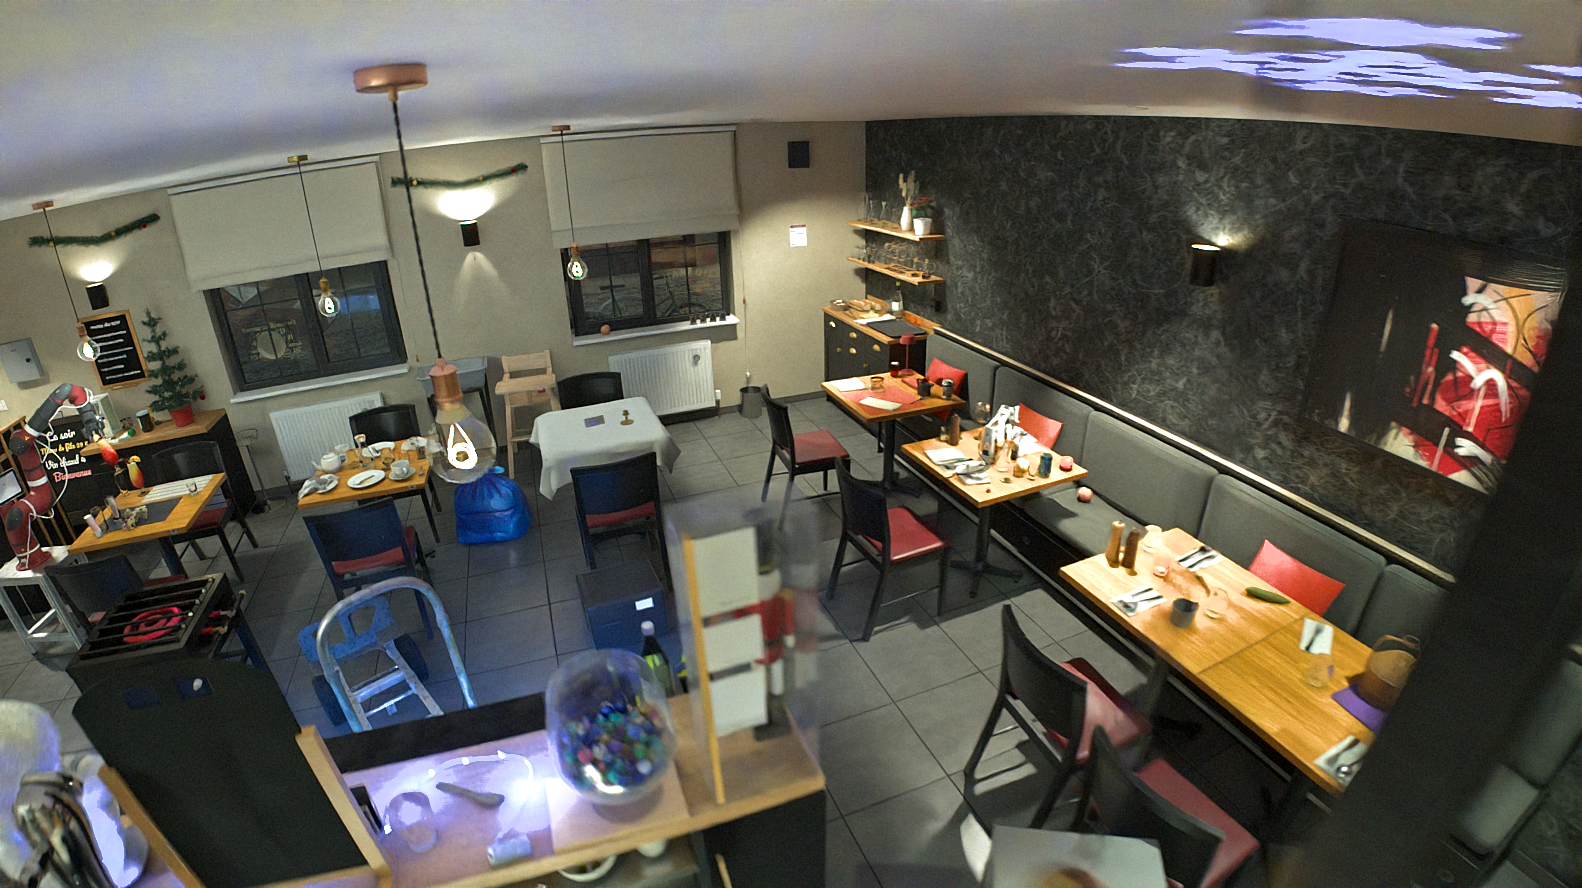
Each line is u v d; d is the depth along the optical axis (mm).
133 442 4098
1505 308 1788
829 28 819
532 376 5101
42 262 3746
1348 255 2283
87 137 885
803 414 6182
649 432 4009
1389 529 2326
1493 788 213
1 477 2889
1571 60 512
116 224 3883
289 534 4457
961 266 4818
